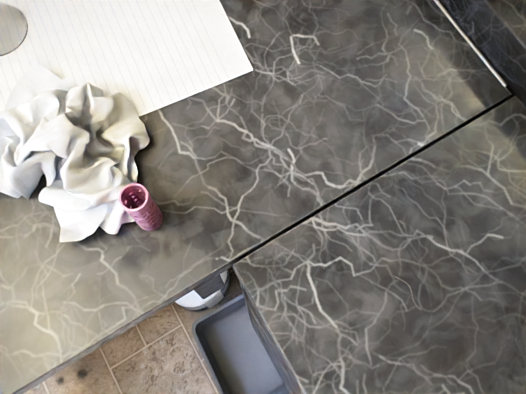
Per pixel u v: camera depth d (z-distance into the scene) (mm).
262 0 524
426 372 421
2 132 465
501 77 496
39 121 457
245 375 1314
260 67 503
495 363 423
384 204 462
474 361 424
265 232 455
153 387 1311
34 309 438
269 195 465
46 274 446
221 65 503
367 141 479
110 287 442
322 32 513
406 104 490
